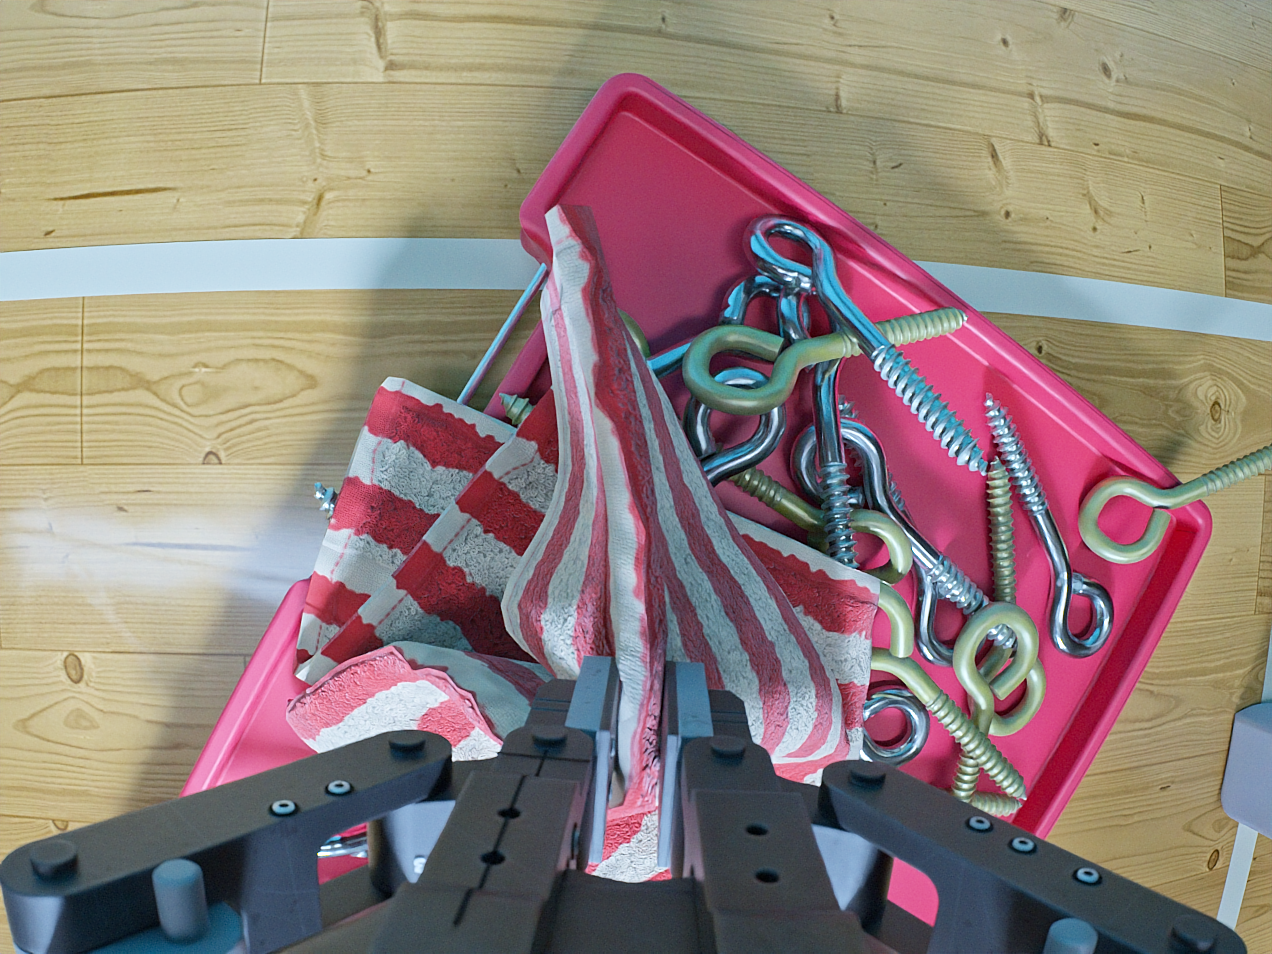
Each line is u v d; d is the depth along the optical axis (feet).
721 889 0.253
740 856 0.273
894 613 0.950
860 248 0.946
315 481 0.964
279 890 0.302
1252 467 0.984
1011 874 0.290
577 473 0.666
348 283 0.952
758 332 0.894
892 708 1.049
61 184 0.886
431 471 0.865
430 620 0.849
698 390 0.851
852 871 0.355
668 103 0.895
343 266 0.949
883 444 1.019
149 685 0.949
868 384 1.010
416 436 0.861
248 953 0.292
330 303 0.951
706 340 0.881
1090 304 1.101
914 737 1.027
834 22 1.015
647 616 0.495
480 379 0.946
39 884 0.235
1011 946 0.282
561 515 0.681
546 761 0.371
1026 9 1.056
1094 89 1.081
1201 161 1.119
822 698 0.756
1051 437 1.056
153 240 0.911
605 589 0.550
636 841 0.859
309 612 0.846
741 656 0.653
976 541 1.049
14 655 0.919
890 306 1.007
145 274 0.913
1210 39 1.111
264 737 0.932
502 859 0.266
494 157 0.966
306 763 0.348
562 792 0.310
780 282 0.908
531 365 0.895
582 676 0.488
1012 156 1.067
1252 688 1.208
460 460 0.873
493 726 0.626
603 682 0.480
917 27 1.033
